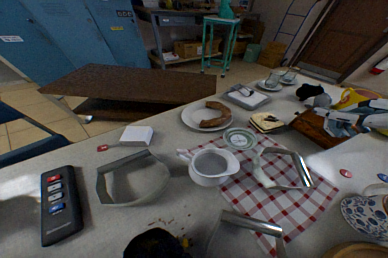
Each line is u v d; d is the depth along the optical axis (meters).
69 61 1.421
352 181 0.329
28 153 0.552
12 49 1.153
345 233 0.251
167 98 0.972
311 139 0.384
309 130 0.368
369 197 0.250
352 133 0.230
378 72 1.981
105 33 1.429
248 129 0.424
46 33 1.198
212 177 0.207
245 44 2.857
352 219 0.254
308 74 2.686
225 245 0.224
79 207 0.236
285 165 0.343
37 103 1.397
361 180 0.334
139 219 0.238
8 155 0.538
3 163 0.515
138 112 1.218
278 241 0.218
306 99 0.576
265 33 2.783
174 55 2.047
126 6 1.374
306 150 0.386
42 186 0.247
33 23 1.108
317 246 0.234
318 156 0.375
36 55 1.256
